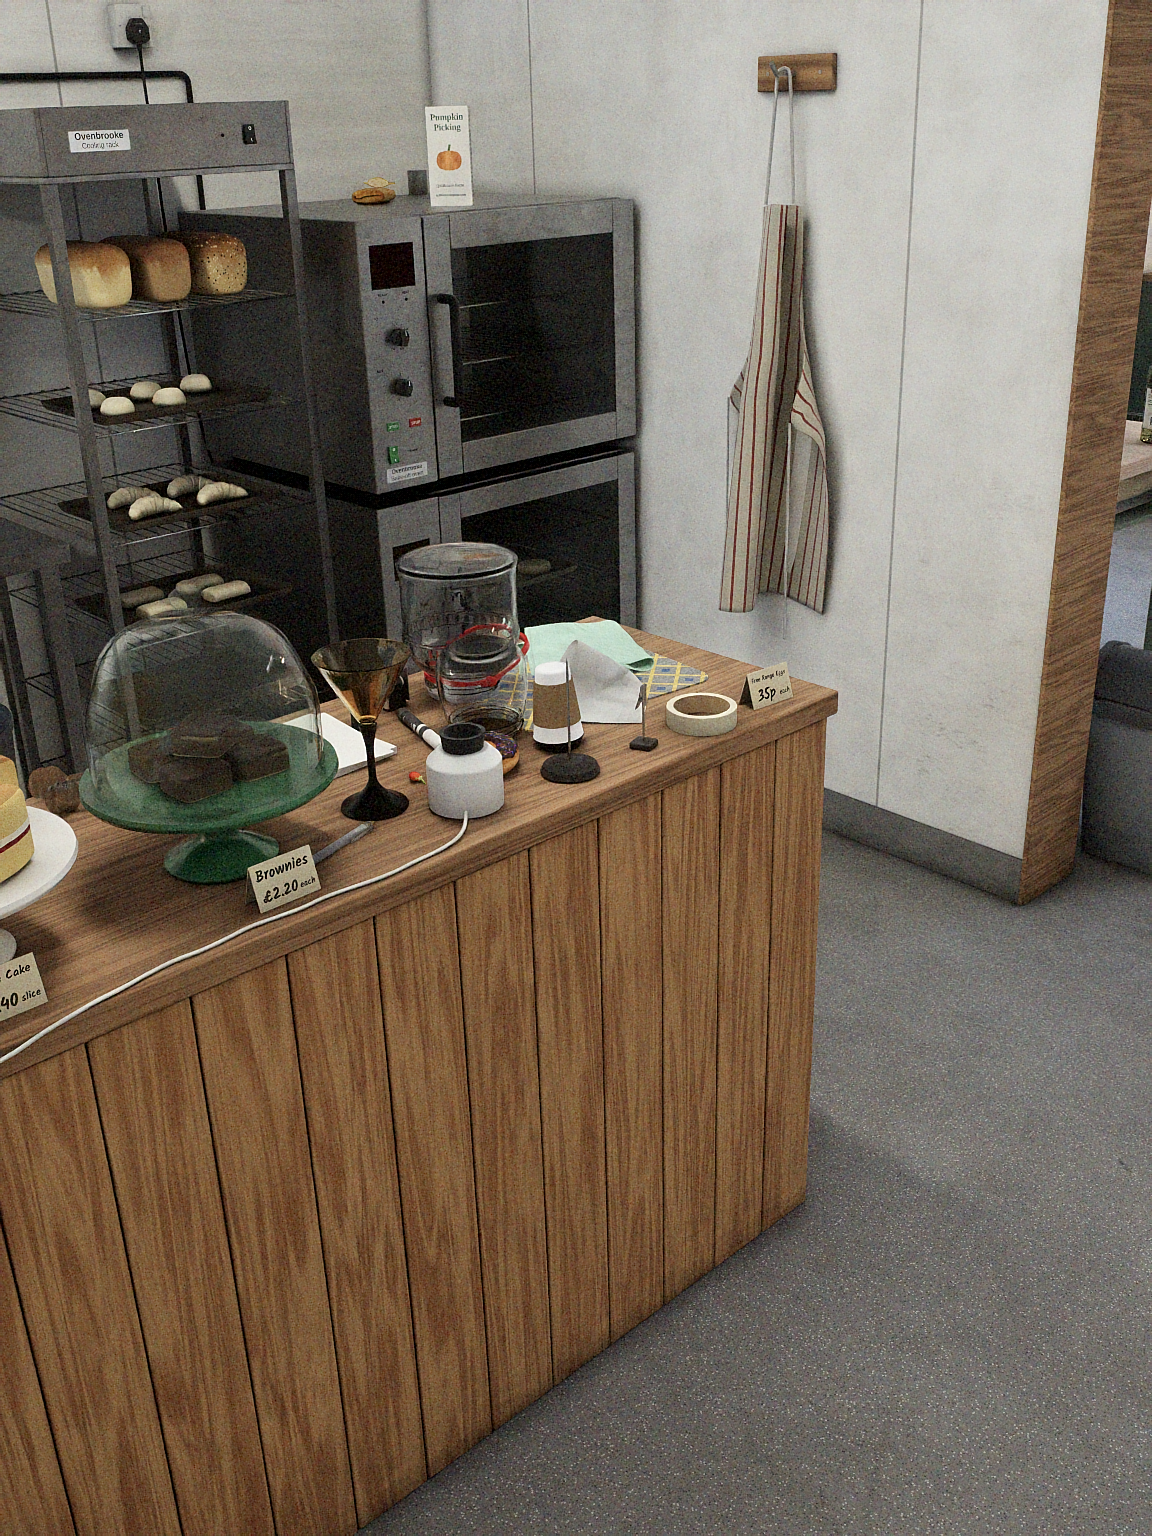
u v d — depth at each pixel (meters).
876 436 3.251
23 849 1.411
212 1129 1.555
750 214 3.321
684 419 3.650
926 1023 2.920
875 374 3.205
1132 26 2.654
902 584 3.317
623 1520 1.909
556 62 3.608
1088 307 2.814
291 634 3.700
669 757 1.897
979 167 2.886
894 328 3.136
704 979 2.083
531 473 3.574
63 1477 1.550
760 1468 1.977
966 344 3.022
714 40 3.251
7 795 1.390
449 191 3.389
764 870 2.109
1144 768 3.353
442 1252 1.861
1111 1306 2.223
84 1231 1.476
